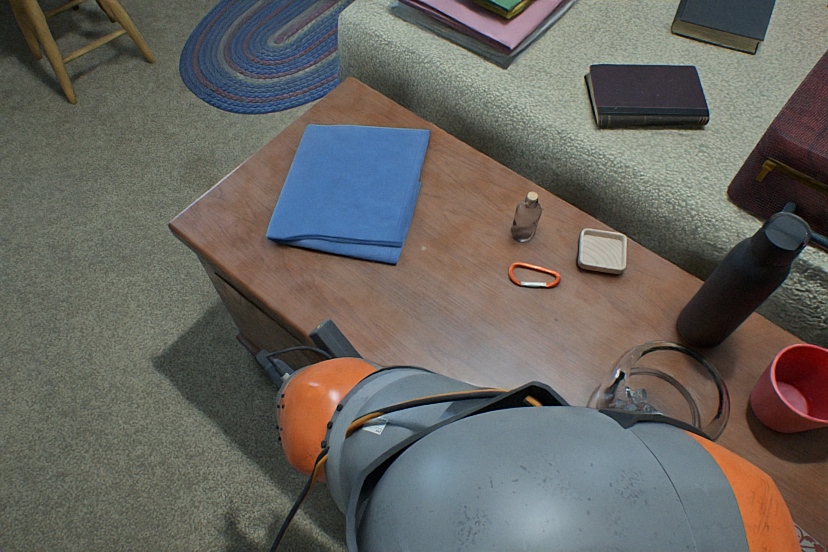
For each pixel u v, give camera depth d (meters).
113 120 1.942
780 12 1.216
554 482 0.245
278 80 1.998
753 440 0.836
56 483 1.373
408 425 0.417
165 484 1.368
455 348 0.918
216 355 1.521
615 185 1.062
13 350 1.544
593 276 0.974
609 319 0.935
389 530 0.256
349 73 1.351
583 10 1.236
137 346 1.542
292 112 1.936
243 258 1.012
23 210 1.771
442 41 1.198
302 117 1.170
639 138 1.059
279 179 1.095
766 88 1.107
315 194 1.056
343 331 0.939
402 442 0.307
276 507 1.334
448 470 0.258
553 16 1.190
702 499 0.258
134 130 1.918
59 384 1.496
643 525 0.240
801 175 0.870
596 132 1.072
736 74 1.131
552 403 0.341
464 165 1.097
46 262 1.677
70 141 1.904
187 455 1.399
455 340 0.925
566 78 1.141
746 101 1.094
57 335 1.564
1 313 1.600
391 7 1.234
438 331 0.934
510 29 1.121
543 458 0.255
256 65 2.036
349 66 1.336
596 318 0.937
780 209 0.933
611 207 1.100
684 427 0.325
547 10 1.144
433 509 0.247
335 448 0.461
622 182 1.051
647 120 1.049
